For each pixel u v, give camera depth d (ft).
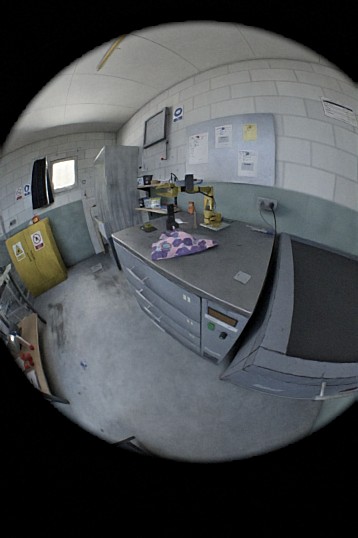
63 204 4.100
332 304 0.709
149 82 1.696
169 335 2.972
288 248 1.668
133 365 1.889
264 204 2.580
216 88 1.776
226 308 0.988
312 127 1.216
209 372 1.985
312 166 1.689
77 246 5.495
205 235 2.245
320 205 1.902
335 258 1.438
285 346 0.489
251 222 3.094
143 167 4.638
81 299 3.401
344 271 1.088
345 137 0.761
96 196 5.733
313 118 1.059
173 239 1.882
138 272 1.963
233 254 1.661
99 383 0.974
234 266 1.418
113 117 3.323
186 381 1.734
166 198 4.551
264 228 2.681
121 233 2.348
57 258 3.643
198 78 1.709
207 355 1.950
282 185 2.299
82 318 2.662
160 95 2.635
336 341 0.372
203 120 2.553
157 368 1.975
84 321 2.593
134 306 3.786
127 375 1.559
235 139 2.381
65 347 1.331
